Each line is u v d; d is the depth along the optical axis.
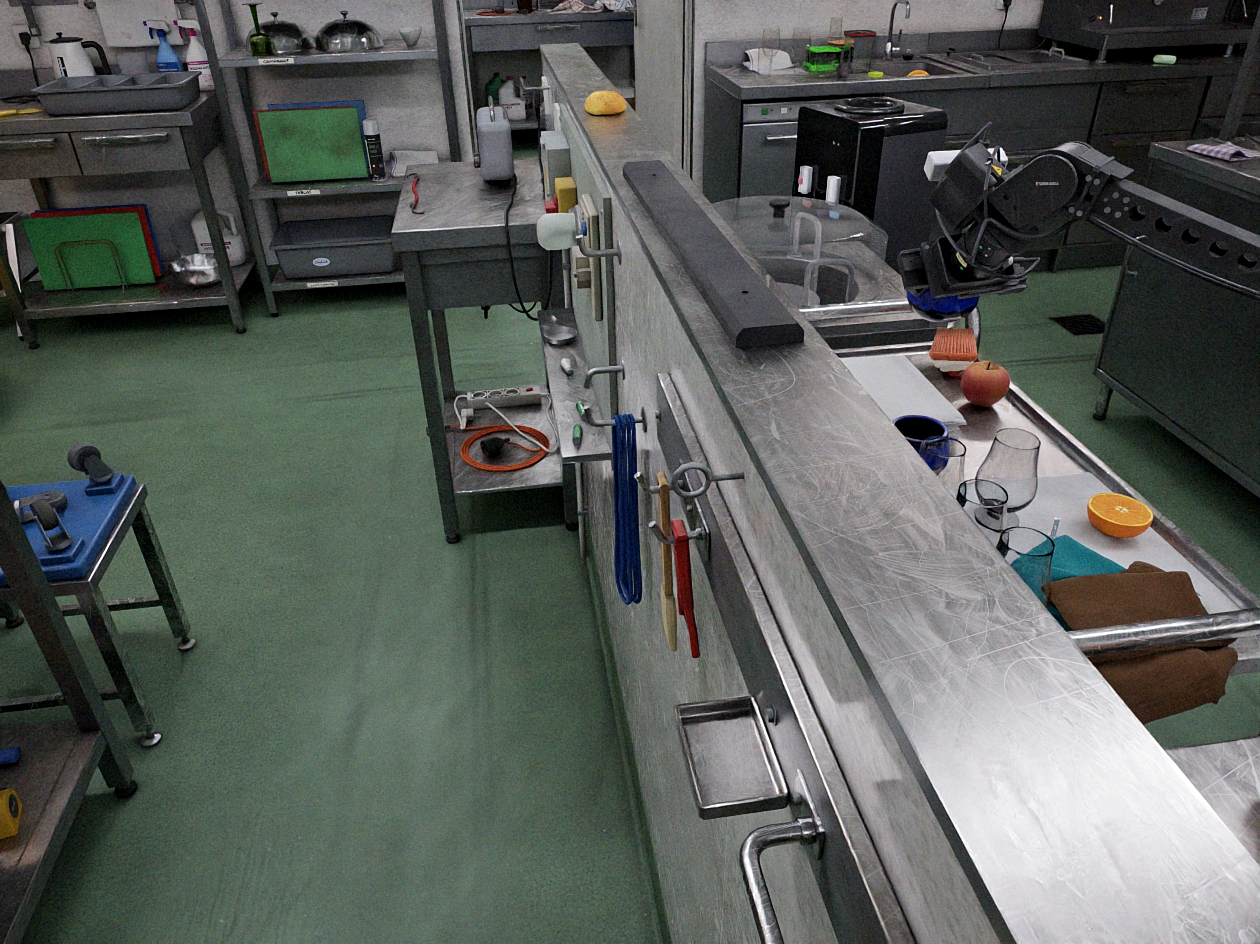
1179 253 2.617
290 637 2.251
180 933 1.602
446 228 2.094
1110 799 0.381
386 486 2.832
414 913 1.625
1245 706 1.995
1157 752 0.401
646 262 1.048
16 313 3.708
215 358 3.678
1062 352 3.555
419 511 2.711
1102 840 0.365
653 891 1.640
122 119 3.388
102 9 3.631
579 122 1.622
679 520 0.787
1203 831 0.367
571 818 1.787
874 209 2.644
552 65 2.179
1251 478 2.439
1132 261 2.816
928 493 0.580
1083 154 0.913
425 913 1.624
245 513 2.721
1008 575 0.508
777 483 0.593
